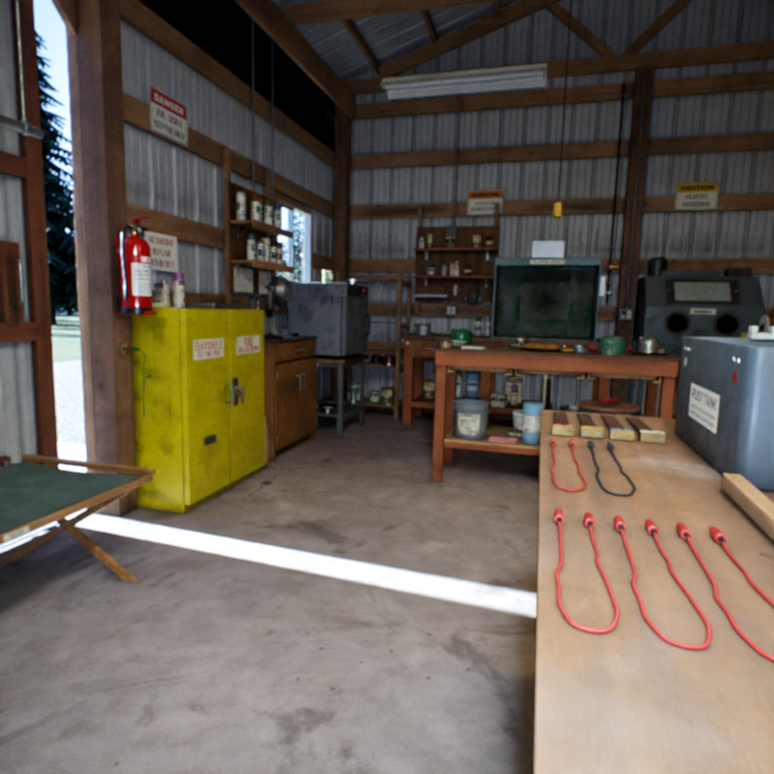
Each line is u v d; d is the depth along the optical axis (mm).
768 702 402
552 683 417
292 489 3523
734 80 5042
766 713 391
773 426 876
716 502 836
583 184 5523
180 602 2150
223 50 3968
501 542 2786
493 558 2602
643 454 1117
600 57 5235
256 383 3689
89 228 2821
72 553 2548
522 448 3568
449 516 3123
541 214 5634
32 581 2284
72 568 2404
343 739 1485
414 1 4215
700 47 5007
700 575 598
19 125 1872
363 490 3537
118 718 1541
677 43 5160
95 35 2678
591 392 5739
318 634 1961
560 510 754
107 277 2827
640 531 716
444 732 1518
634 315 5505
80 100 2745
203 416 3124
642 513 782
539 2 5320
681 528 699
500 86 4244
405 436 5087
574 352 3432
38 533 2759
